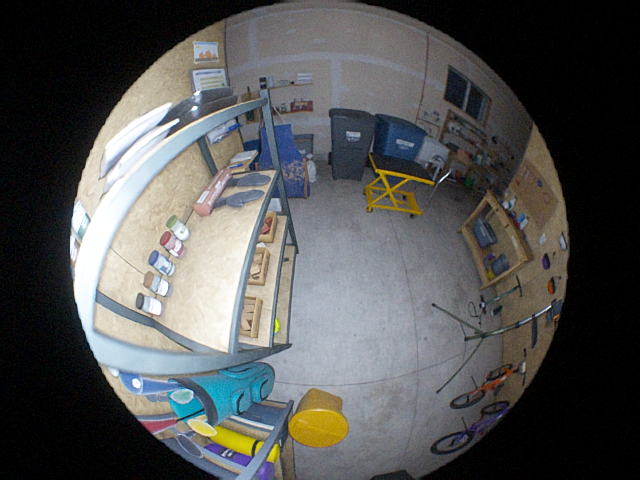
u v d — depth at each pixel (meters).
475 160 1.588
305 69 1.136
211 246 0.481
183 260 0.447
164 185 0.400
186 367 0.140
